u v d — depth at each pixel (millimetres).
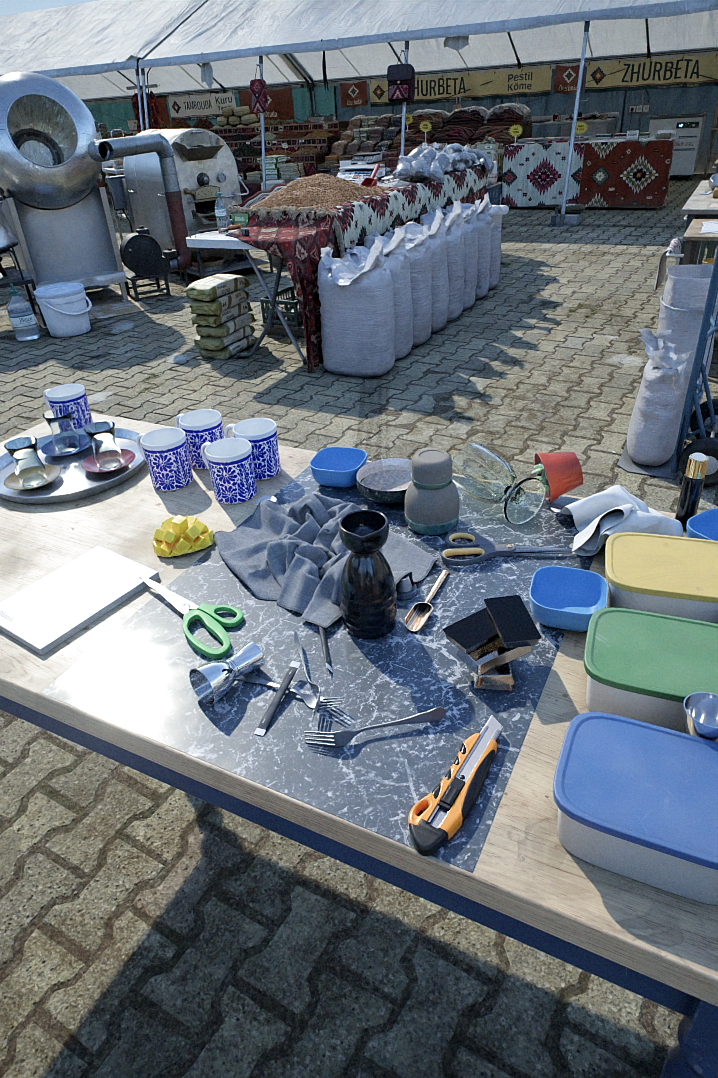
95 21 10981
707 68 10298
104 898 1454
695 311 2938
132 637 963
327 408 3675
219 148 6290
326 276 3838
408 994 1267
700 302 2929
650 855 601
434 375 4003
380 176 6106
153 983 1307
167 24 9859
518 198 8954
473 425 3378
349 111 13027
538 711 807
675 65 10445
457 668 874
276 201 4323
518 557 1071
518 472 2940
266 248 3827
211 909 1420
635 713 762
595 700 782
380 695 843
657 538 971
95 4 11586
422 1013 1237
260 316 5327
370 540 846
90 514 1268
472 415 3482
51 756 1785
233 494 1255
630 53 10648
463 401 3641
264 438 1297
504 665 835
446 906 766
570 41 10573
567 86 11191
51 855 1549
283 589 1012
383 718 811
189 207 6460
